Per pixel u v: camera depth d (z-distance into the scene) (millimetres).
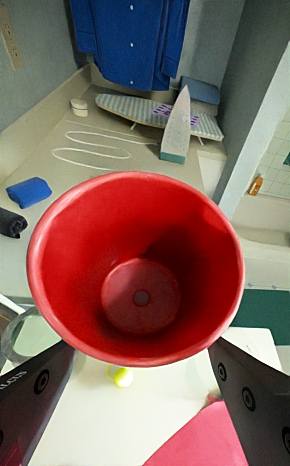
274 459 69
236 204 1155
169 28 930
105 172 749
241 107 985
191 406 350
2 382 70
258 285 1786
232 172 1010
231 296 109
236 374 90
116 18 914
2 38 595
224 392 100
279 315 1626
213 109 1209
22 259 468
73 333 88
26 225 502
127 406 331
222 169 1130
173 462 303
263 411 73
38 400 79
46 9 803
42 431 84
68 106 991
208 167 1119
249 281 1793
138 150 907
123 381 328
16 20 648
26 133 688
